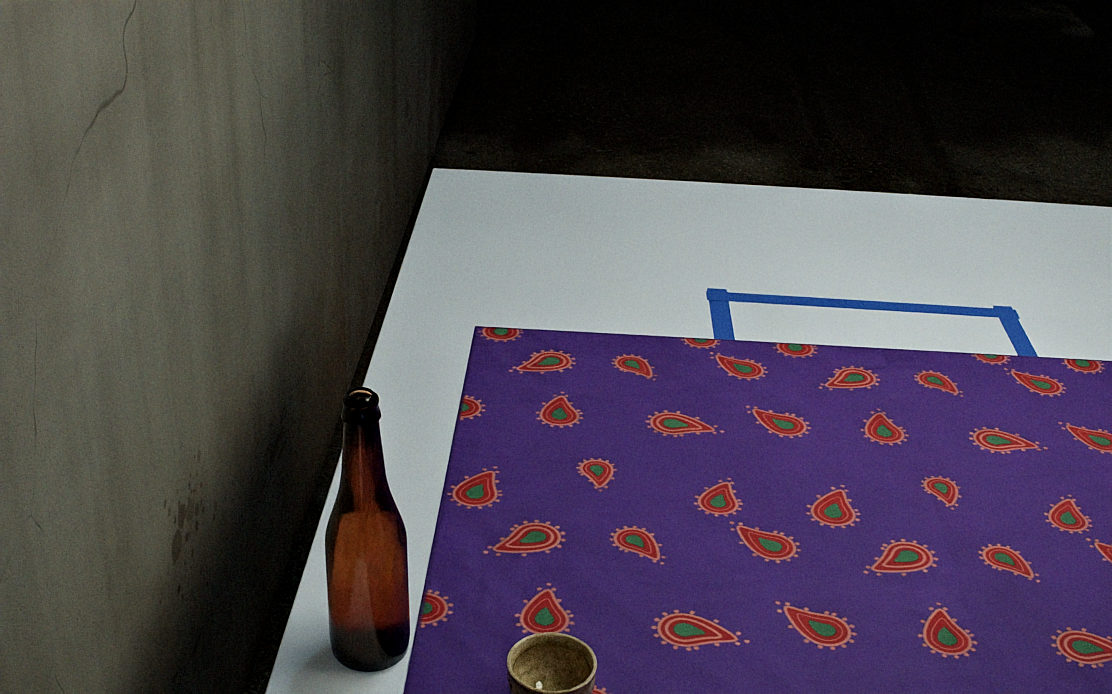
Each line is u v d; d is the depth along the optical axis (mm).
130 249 1397
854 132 4252
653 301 1572
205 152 1648
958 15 5331
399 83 3207
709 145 4090
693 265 1660
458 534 1169
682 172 3888
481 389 1382
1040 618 1096
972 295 1620
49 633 1226
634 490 1237
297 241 2202
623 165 3917
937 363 1467
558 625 1070
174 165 1528
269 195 1991
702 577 1130
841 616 1091
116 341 1371
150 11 1407
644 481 1250
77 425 1275
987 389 1421
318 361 2436
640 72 4695
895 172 3963
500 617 1076
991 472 1283
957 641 1068
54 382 1212
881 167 3994
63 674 1265
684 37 5100
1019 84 4790
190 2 1544
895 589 1124
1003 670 1039
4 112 1070
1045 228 1810
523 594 1102
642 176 3848
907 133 4268
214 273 1723
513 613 1081
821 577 1135
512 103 4355
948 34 5324
